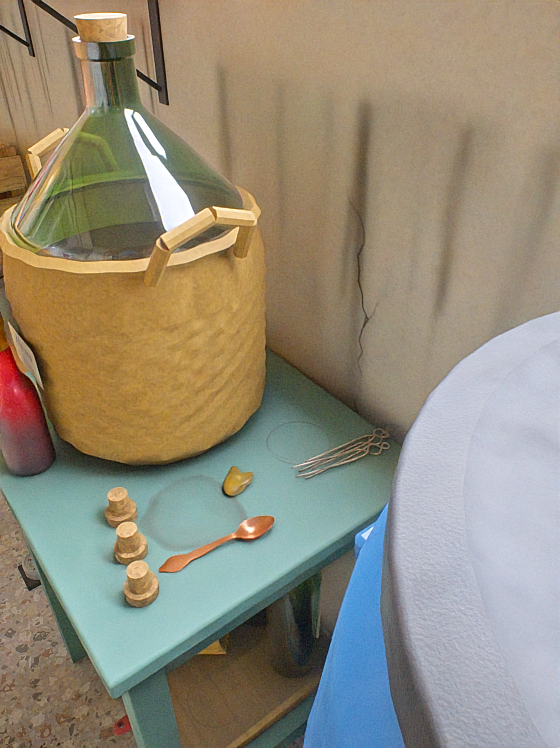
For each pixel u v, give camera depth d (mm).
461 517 184
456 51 490
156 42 842
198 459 678
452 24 485
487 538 183
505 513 193
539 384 246
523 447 217
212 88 781
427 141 544
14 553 1262
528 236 498
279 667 881
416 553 177
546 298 506
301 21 614
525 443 219
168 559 568
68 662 1072
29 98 1362
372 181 616
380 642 207
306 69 633
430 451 210
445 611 161
